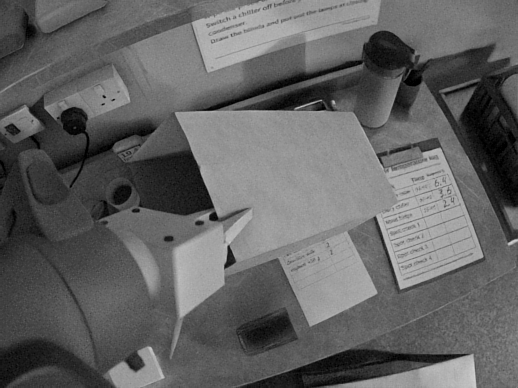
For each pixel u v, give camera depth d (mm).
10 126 708
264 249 377
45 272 168
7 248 175
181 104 879
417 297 761
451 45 968
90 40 403
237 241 361
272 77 894
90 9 409
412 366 1481
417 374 840
